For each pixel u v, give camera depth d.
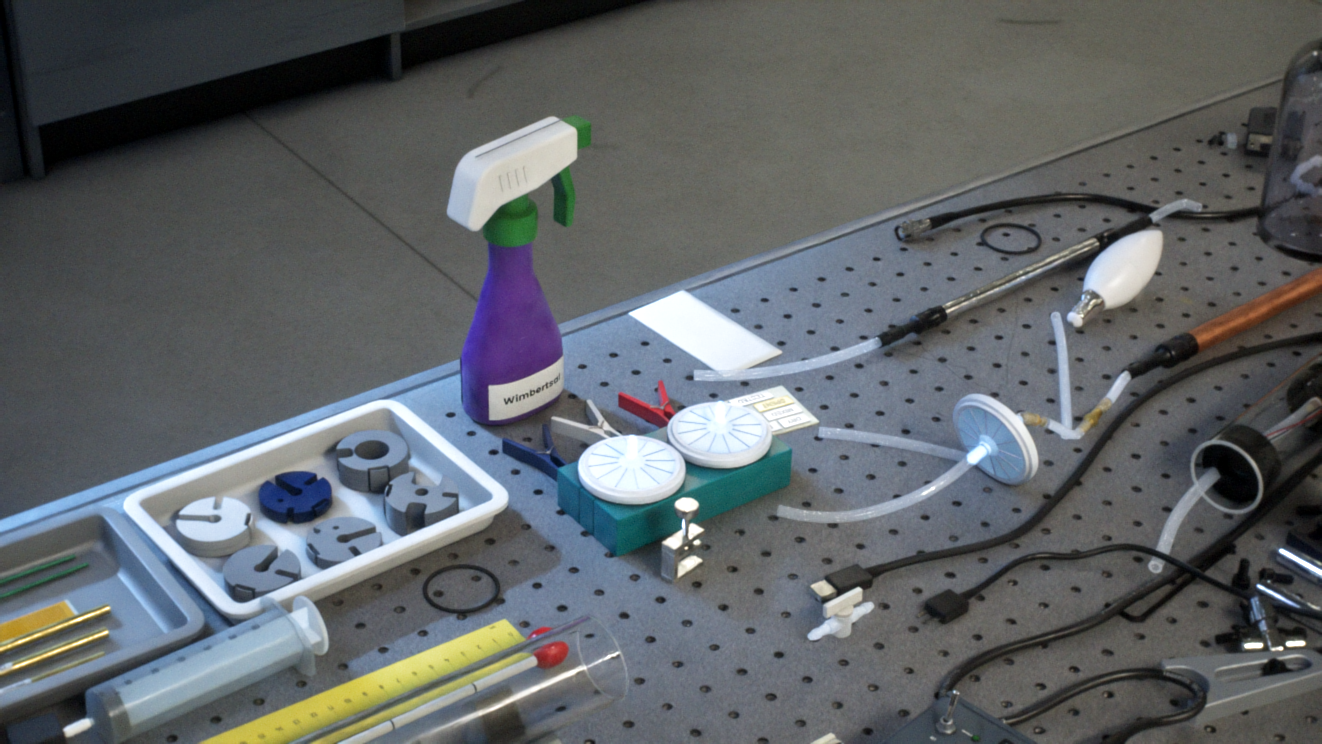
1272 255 1.644
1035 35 4.107
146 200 3.535
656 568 1.326
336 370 3.148
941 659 1.264
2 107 3.510
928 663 1.261
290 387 3.111
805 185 3.620
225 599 1.260
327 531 1.329
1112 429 1.447
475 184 1.349
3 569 1.301
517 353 1.420
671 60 3.991
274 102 3.822
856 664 1.259
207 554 1.319
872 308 1.572
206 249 3.415
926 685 1.245
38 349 3.177
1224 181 1.736
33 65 3.463
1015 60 4.019
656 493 1.329
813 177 3.643
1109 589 1.319
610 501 1.330
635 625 1.283
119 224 3.472
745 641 1.273
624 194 3.584
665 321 1.551
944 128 3.795
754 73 3.955
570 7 4.100
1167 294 1.596
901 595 1.310
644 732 1.209
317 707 1.217
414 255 3.413
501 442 1.429
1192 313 1.575
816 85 3.920
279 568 1.294
